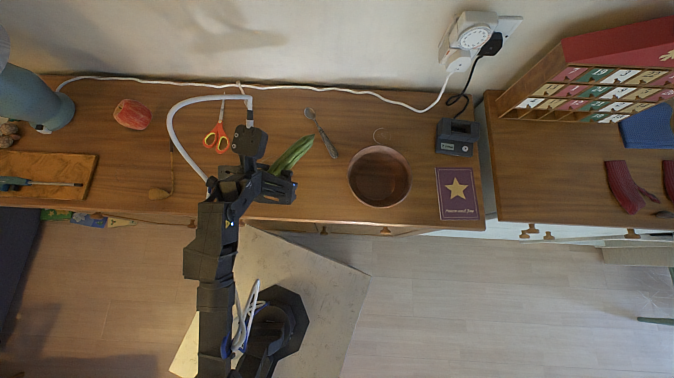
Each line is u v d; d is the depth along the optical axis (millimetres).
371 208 688
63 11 595
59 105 729
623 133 737
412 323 1341
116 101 771
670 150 730
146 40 668
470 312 1355
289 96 775
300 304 796
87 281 1394
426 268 1411
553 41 605
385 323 1341
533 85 625
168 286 1388
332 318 794
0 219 1257
